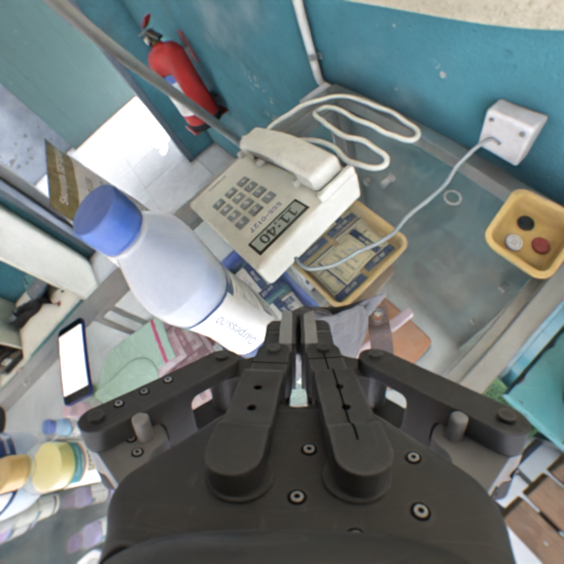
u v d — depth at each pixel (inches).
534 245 11.94
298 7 17.33
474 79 12.70
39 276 53.46
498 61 11.29
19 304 71.52
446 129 16.74
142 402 3.37
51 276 57.11
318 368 4.02
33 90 90.25
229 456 2.28
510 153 12.82
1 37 79.30
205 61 39.59
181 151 77.19
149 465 2.52
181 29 36.50
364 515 1.98
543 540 21.27
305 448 2.71
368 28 15.34
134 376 16.22
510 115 11.72
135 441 3.11
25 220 61.27
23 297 71.96
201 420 4.15
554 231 11.96
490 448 2.64
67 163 11.75
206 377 3.90
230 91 41.90
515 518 22.10
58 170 10.83
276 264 14.83
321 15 17.23
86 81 98.42
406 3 12.52
